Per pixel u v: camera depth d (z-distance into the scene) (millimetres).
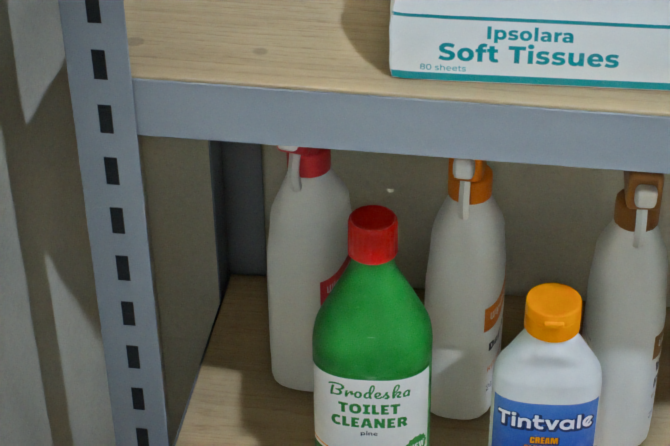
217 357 1372
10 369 1088
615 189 1391
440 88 935
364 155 1390
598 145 937
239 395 1333
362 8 1012
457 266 1229
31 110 1090
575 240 1427
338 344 1125
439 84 939
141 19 989
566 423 1151
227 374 1354
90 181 978
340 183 1274
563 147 939
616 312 1214
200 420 1307
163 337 1533
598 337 1233
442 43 925
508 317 1431
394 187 1408
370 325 1118
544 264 1446
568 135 934
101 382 1326
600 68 933
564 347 1117
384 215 1098
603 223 1414
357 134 945
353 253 1097
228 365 1364
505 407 1149
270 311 1305
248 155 1392
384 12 1009
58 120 1153
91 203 988
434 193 1408
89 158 967
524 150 943
